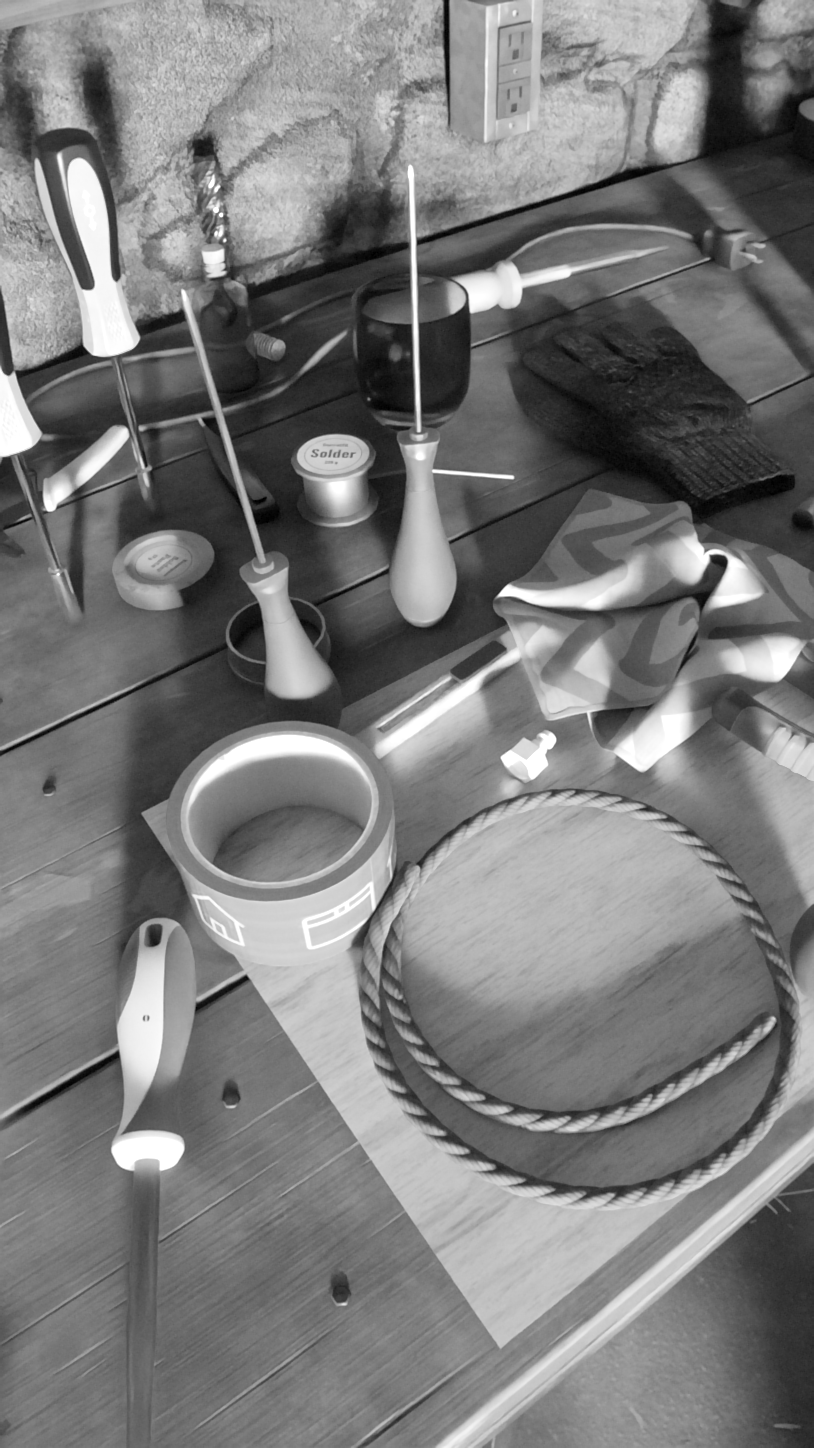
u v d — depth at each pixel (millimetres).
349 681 542
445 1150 369
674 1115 381
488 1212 360
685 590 551
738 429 671
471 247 907
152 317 841
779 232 914
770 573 572
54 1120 388
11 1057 406
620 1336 1108
